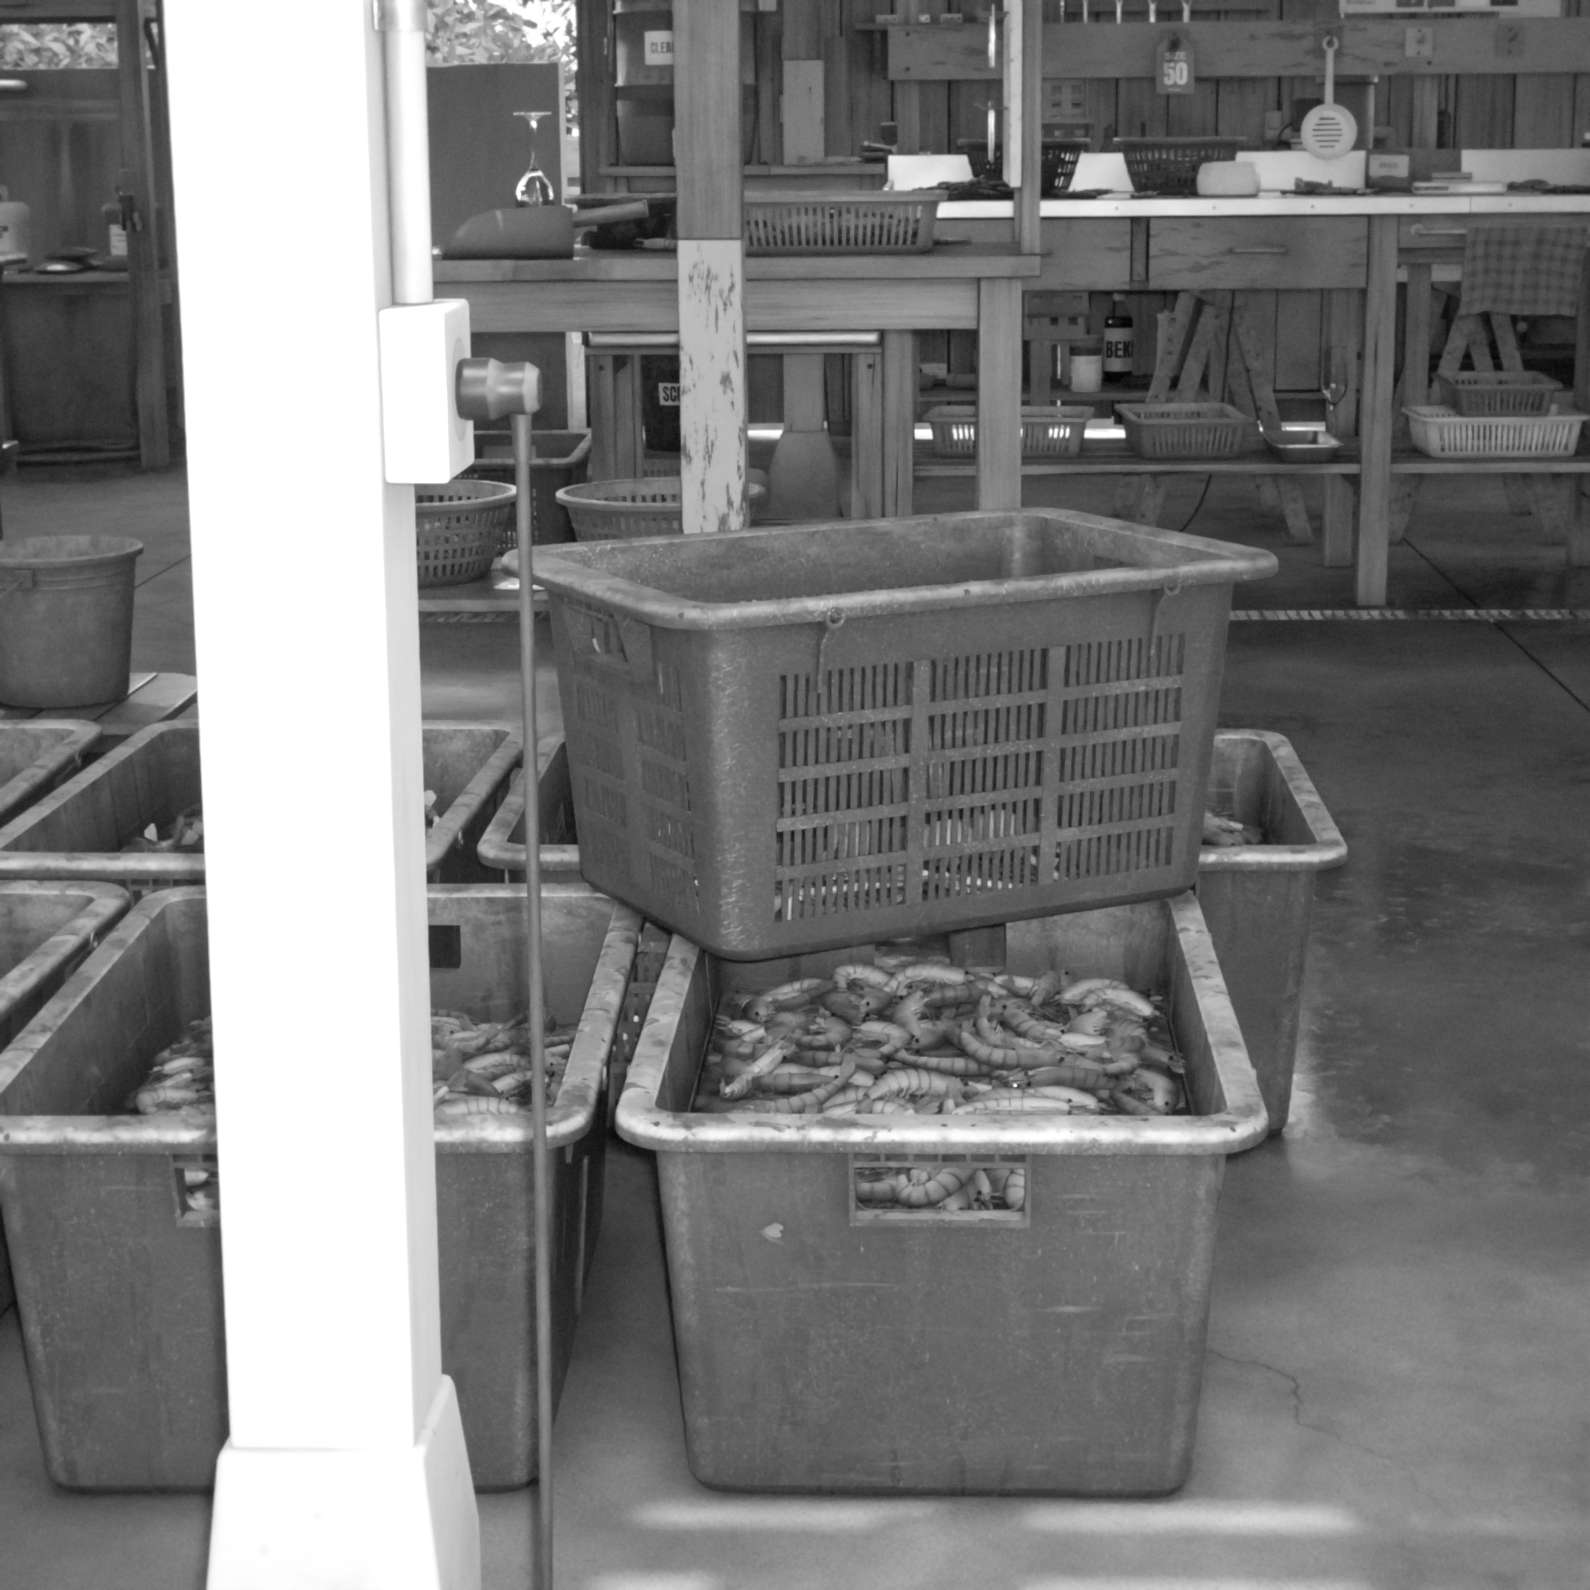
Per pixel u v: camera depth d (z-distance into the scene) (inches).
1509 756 192.00
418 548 186.71
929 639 101.06
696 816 100.80
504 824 121.87
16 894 112.48
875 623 99.92
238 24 55.67
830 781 100.76
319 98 55.88
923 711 101.61
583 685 107.59
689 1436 90.34
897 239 179.82
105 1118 86.50
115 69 379.90
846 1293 88.00
